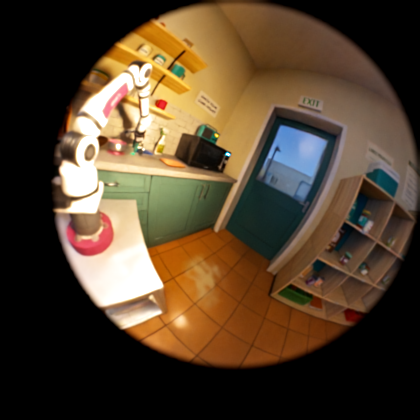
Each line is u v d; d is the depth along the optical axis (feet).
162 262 2.200
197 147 2.761
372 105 1.296
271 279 3.104
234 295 2.125
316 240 2.298
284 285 2.054
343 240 2.185
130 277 0.396
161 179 1.897
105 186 0.910
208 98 3.458
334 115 2.473
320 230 2.415
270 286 2.741
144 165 1.441
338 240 1.973
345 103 2.094
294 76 3.129
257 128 4.179
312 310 1.407
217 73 2.947
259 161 4.803
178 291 1.628
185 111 3.104
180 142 3.258
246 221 5.041
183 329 0.713
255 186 4.857
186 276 2.194
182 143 3.170
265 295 2.311
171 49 1.081
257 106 4.188
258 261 4.016
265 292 2.441
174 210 2.574
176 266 2.348
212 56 2.235
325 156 3.296
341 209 1.818
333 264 1.486
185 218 3.086
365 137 1.833
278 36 1.498
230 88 3.916
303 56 2.023
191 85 2.613
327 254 1.929
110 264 0.341
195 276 2.337
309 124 3.532
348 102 2.000
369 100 1.321
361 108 1.694
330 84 2.271
